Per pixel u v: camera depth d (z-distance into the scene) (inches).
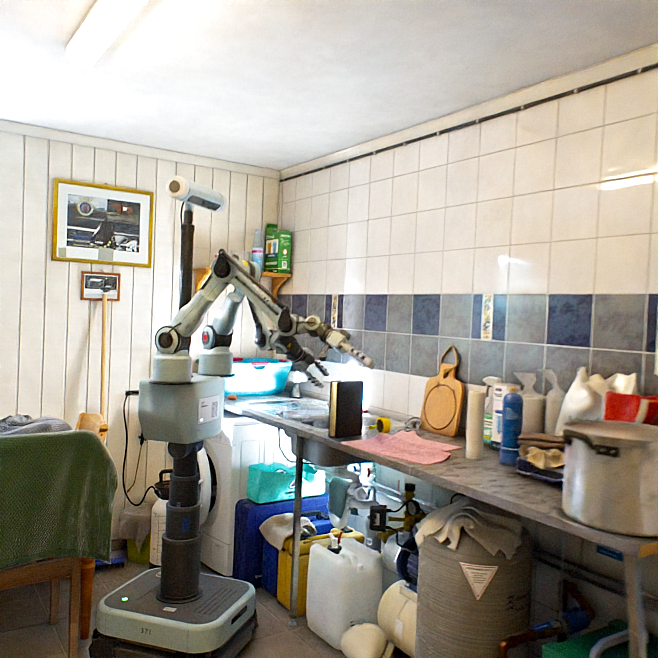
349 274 144.41
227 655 101.81
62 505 99.85
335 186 149.92
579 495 67.26
